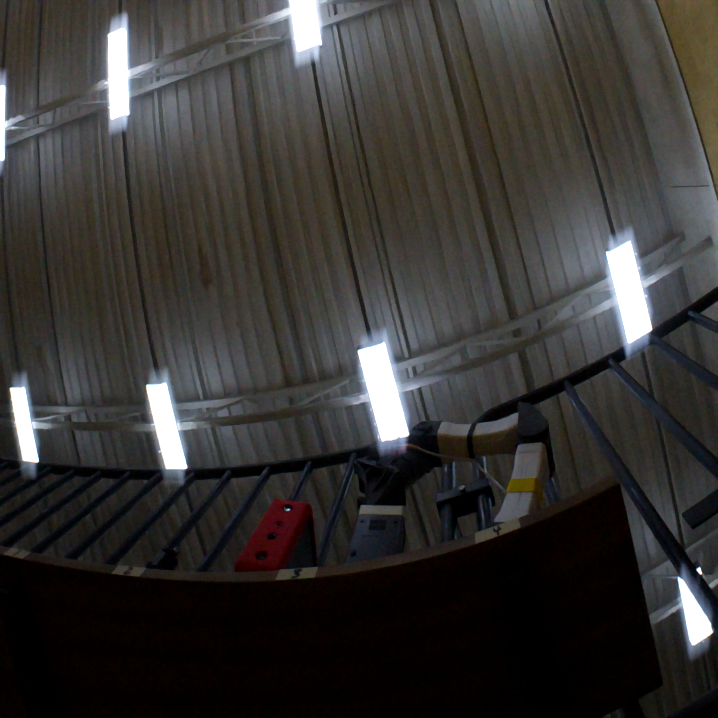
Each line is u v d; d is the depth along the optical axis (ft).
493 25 23.765
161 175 21.656
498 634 0.869
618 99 22.398
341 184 21.406
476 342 18.000
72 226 20.452
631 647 0.809
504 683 0.798
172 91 22.894
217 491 2.877
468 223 20.890
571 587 0.914
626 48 22.655
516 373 18.479
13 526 13.880
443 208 21.055
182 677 0.759
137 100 22.752
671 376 17.968
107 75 23.291
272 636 0.856
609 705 0.732
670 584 14.017
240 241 20.696
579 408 2.967
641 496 1.766
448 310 19.534
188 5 24.575
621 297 15.915
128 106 18.901
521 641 0.805
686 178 18.481
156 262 20.081
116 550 1.915
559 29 22.974
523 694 0.778
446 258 20.275
